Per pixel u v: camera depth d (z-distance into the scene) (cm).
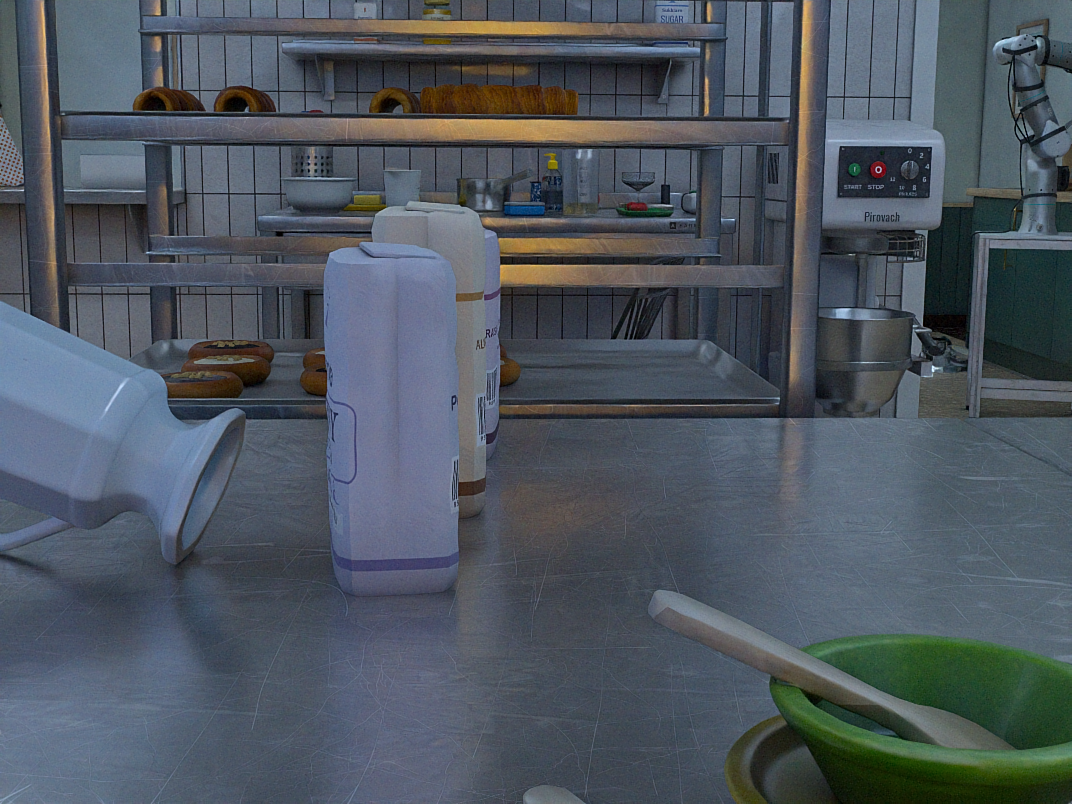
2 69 877.3
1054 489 84.3
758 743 43.7
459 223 74.0
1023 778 36.3
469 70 429.1
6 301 432.7
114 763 45.1
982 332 581.5
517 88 123.1
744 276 117.0
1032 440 99.3
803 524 75.7
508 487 83.8
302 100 427.8
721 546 71.2
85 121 112.1
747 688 52.0
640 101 433.4
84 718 48.7
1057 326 659.7
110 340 436.4
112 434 64.1
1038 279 681.2
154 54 151.7
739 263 443.0
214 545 70.7
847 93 436.3
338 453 61.9
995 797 37.1
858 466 90.4
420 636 57.4
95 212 429.9
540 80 430.7
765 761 43.5
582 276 116.3
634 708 50.0
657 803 42.6
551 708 49.9
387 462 61.6
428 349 61.1
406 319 60.8
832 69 434.9
